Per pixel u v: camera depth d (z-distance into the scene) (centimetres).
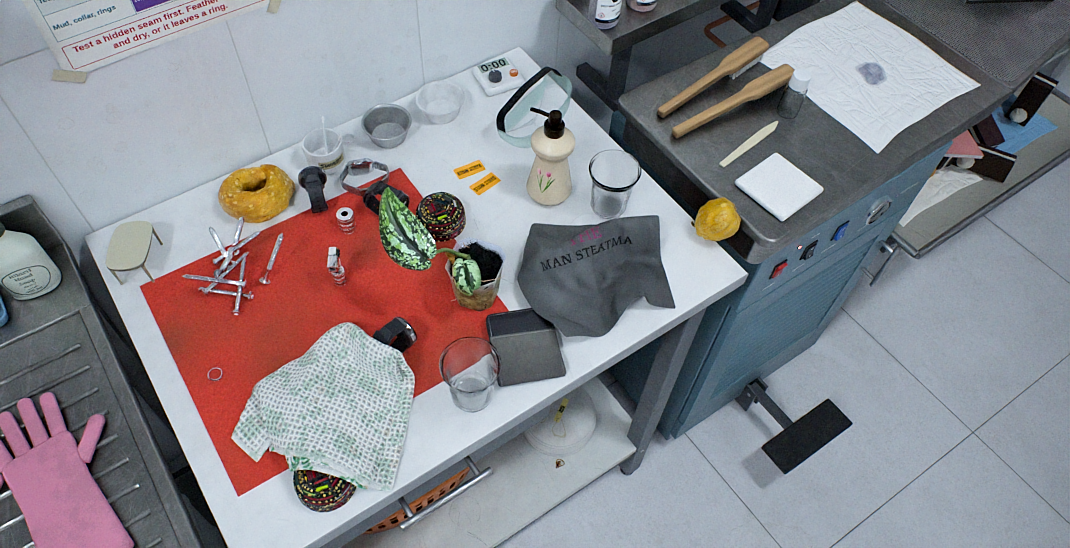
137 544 95.6
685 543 184.8
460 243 123.6
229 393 108.2
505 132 131.2
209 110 120.6
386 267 120.3
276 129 130.8
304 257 121.1
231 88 120.0
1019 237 237.2
